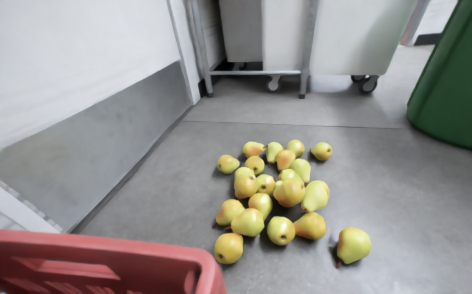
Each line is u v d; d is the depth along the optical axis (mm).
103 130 633
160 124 925
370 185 649
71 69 535
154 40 849
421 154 759
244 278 449
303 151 751
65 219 543
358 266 458
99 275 199
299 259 476
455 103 743
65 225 545
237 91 1391
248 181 562
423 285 427
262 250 497
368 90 1227
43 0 479
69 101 533
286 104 1179
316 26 1043
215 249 453
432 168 698
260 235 529
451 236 508
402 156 755
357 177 680
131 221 585
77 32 548
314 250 491
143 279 186
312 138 881
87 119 581
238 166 737
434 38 2135
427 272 446
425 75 875
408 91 1238
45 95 484
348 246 445
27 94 454
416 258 468
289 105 1166
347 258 444
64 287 240
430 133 841
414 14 2104
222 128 990
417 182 650
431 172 683
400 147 800
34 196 476
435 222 538
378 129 913
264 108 1150
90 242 160
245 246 508
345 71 1156
